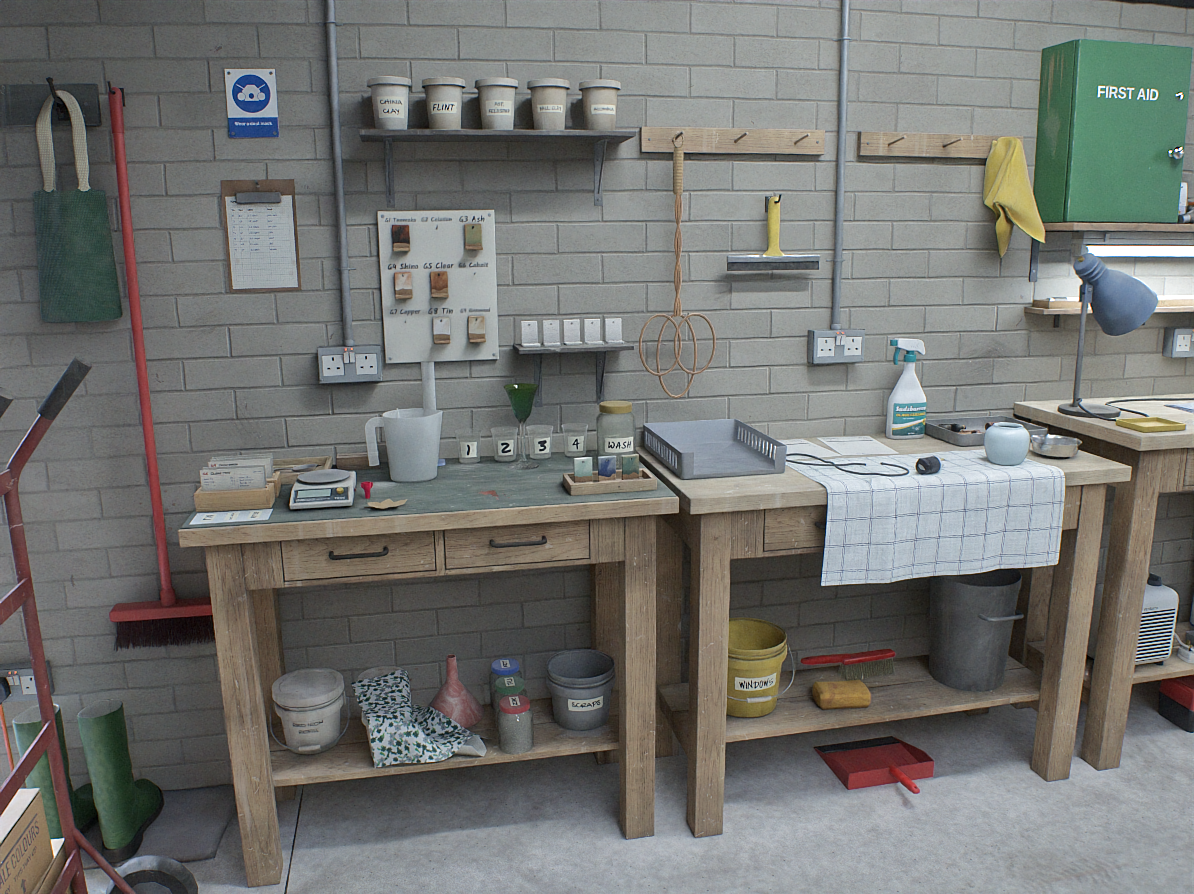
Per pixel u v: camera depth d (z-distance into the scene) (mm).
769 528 2022
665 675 2449
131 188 2040
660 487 2015
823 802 2283
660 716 2472
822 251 2396
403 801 2312
